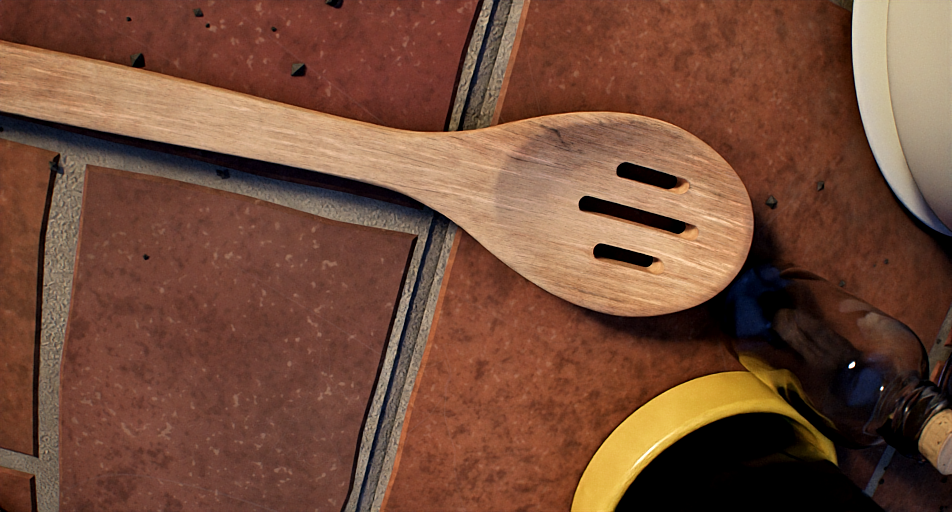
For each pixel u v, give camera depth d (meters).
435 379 0.229
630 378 0.243
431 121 0.204
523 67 0.204
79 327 0.201
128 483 0.220
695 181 0.209
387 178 0.192
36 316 0.197
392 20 0.193
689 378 0.248
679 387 0.246
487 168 0.197
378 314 0.219
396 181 0.193
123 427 0.214
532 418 0.241
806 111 0.225
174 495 0.225
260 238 0.204
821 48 0.219
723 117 0.220
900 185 0.232
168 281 0.203
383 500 0.241
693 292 0.216
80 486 0.217
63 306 0.199
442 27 0.196
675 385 0.248
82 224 0.192
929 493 0.301
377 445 0.235
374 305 0.218
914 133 0.199
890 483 0.292
